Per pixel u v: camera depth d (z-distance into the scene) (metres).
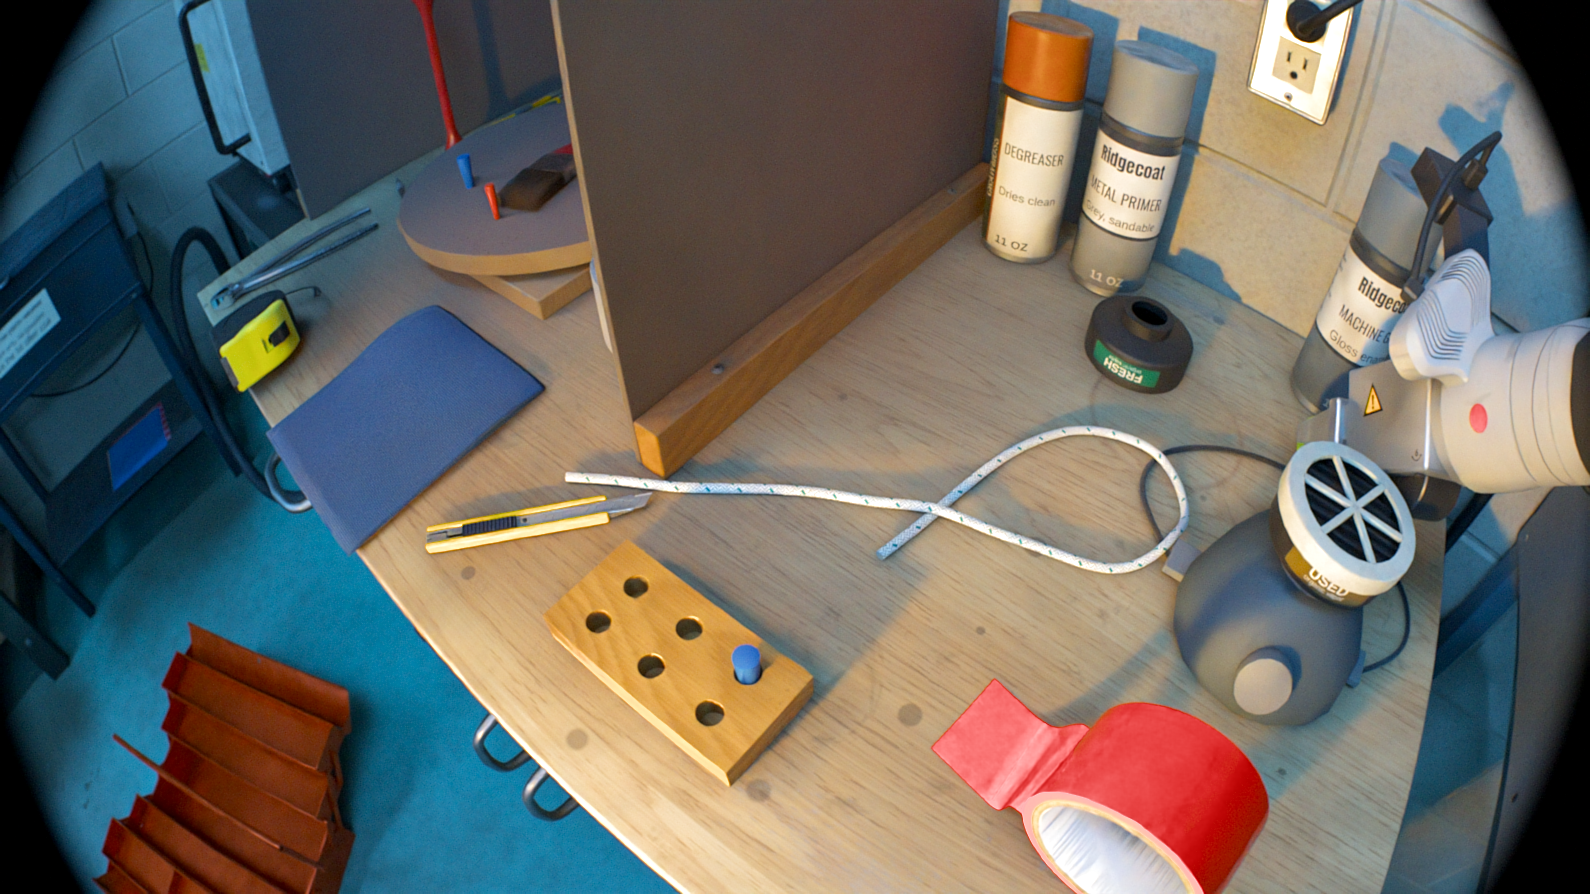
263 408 0.485
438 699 1.253
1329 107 0.366
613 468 0.439
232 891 0.849
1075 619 0.365
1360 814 0.268
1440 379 0.244
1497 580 0.435
